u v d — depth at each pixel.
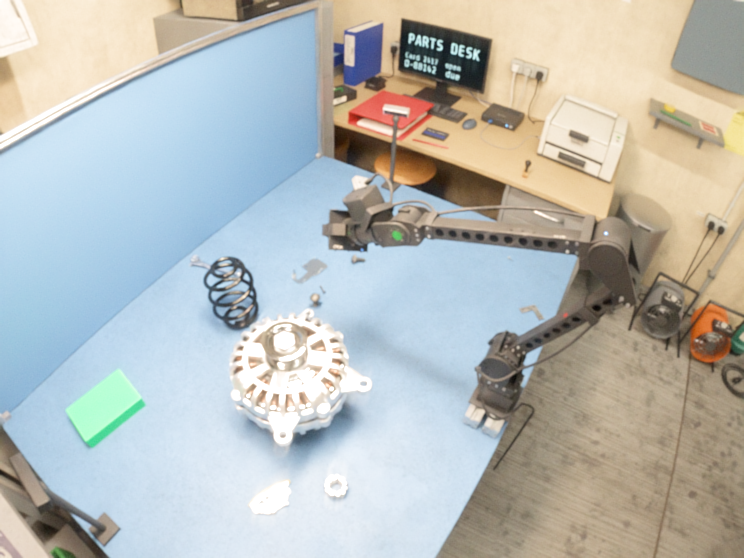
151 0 1.574
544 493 1.625
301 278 1.424
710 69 1.524
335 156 2.621
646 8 1.595
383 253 1.523
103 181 1.075
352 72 2.361
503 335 0.997
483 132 2.097
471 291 1.417
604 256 0.677
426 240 1.577
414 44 2.214
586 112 1.955
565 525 1.520
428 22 2.248
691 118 1.725
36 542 0.920
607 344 2.156
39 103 1.366
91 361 1.168
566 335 2.196
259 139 1.567
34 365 1.057
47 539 1.357
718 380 1.973
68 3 1.284
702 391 1.931
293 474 0.994
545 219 1.867
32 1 1.185
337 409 1.027
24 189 0.870
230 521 0.901
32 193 0.894
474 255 1.533
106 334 1.239
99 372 1.145
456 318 1.339
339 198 1.728
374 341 1.273
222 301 1.353
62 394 1.081
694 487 1.577
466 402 1.144
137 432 1.033
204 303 1.344
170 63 1.095
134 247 1.267
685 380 1.984
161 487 0.939
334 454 1.035
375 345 1.263
